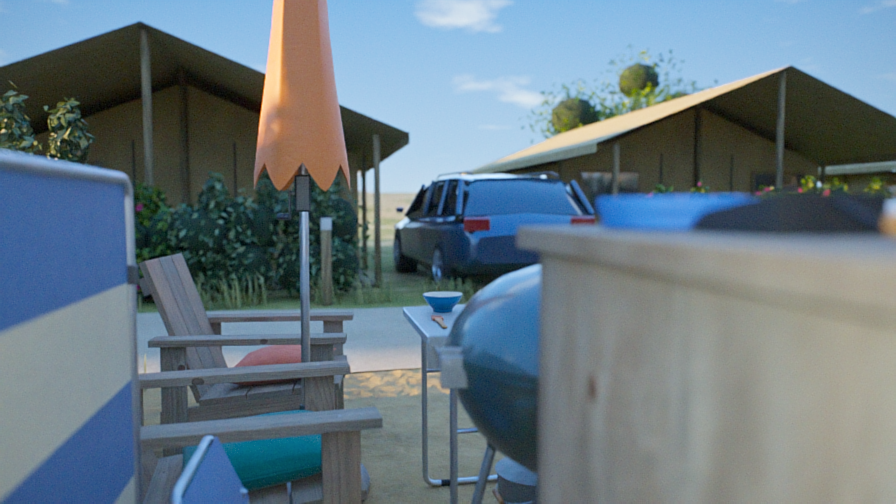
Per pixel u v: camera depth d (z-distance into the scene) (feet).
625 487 2.060
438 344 4.343
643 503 1.948
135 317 4.483
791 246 1.352
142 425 6.830
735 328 1.508
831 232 1.760
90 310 3.706
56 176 3.243
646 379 1.917
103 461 3.879
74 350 3.476
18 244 2.802
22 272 2.836
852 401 1.184
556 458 2.652
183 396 8.854
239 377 6.938
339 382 9.216
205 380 6.849
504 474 6.689
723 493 1.564
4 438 2.689
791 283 1.243
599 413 2.240
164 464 6.699
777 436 1.377
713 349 1.592
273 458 5.768
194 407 8.984
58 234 3.237
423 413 8.348
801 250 1.229
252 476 5.678
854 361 1.178
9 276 2.718
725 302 1.543
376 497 8.174
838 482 1.219
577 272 2.408
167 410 8.849
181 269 10.159
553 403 2.675
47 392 3.124
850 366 1.187
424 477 8.407
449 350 3.940
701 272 1.530
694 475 1.682
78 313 3.520
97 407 3.796
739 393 1.498
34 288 2.960
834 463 1.228
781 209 1.727
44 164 3.010
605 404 2.192
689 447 1.702
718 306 1.570
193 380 6.817
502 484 6.694
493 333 3.781
